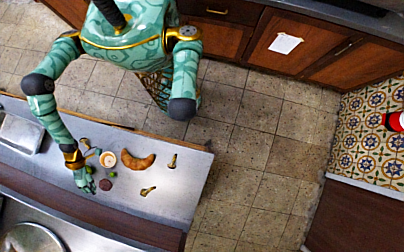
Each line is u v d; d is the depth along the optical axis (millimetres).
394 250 704
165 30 419
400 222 729
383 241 770
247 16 871
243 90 1569
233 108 1554
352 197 1077
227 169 1492
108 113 1612
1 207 470
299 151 1473
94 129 669
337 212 1154
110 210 602
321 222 1267
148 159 615
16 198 475
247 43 1146
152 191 628
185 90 385
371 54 840
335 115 1491
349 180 1143
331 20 705
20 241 444
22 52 1784
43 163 665
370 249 816
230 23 973
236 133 1526
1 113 681
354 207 1030
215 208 1453
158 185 629
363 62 932
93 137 666
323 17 705
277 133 1505
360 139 1160
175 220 609
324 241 1155
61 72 394
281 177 1454
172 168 605
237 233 1412
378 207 870
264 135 1509
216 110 1559
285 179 1450
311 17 732
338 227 1090
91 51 439
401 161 819
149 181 633
